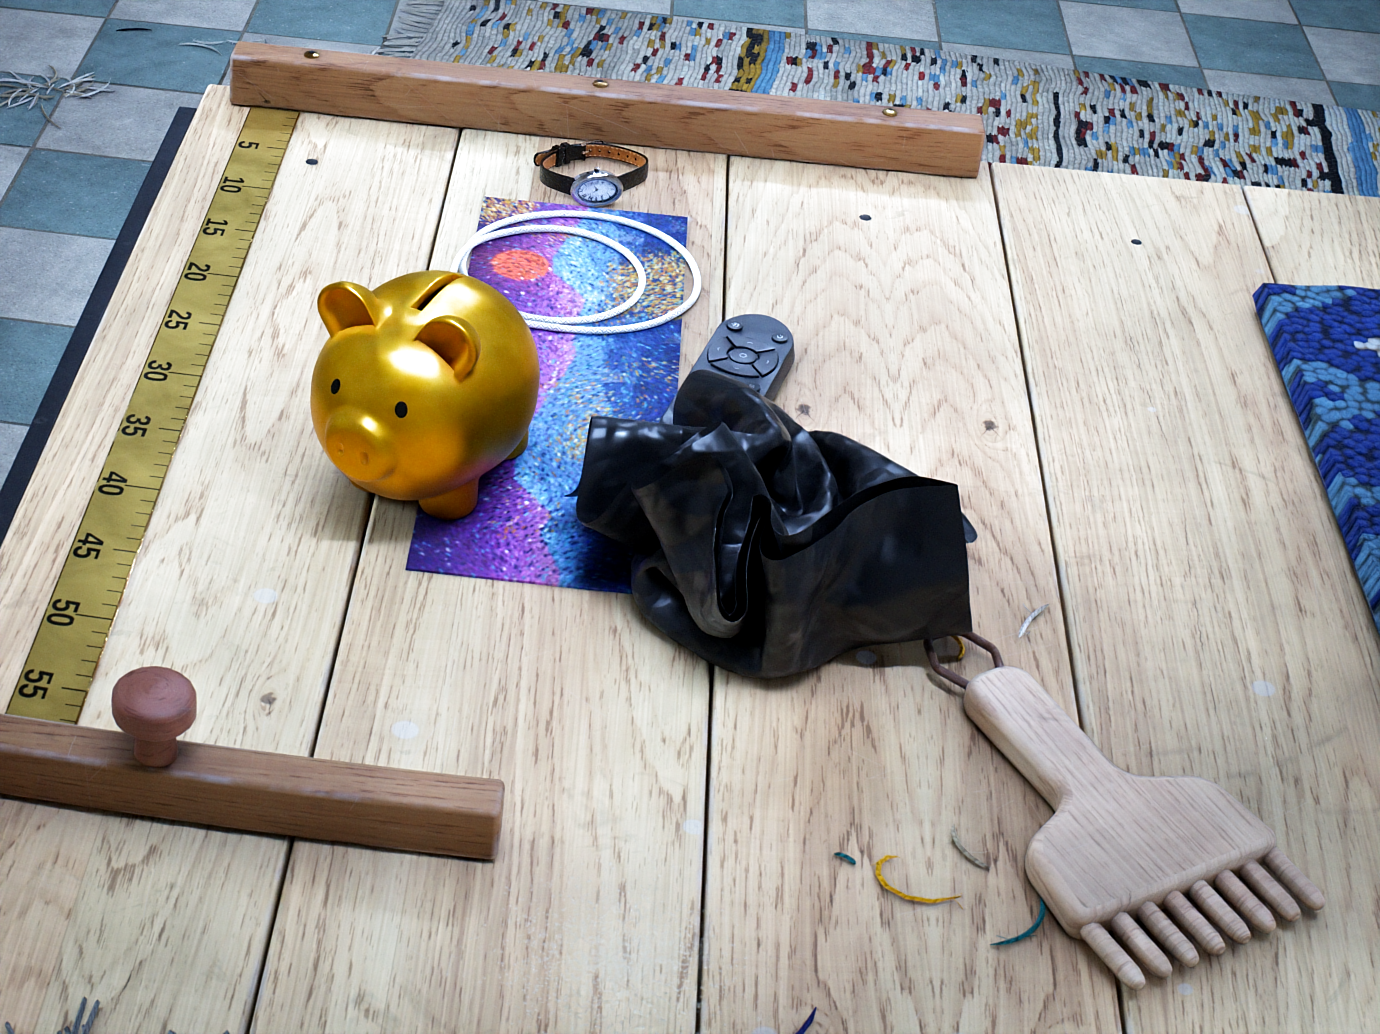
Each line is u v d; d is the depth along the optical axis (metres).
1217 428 1.225
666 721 0.992
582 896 0.892
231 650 1.012
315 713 0.980
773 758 0.975
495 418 1.076
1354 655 1.054
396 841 0.902
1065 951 0.877
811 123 1.451
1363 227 1.439
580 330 1.263
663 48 3.408
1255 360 1.289
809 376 1.248
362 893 0.884
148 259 1.302
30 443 1.141
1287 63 3.548
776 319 1.271
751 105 1.453
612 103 1.454
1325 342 1.272
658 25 3.477
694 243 1.365
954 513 1.002
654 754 0.972
